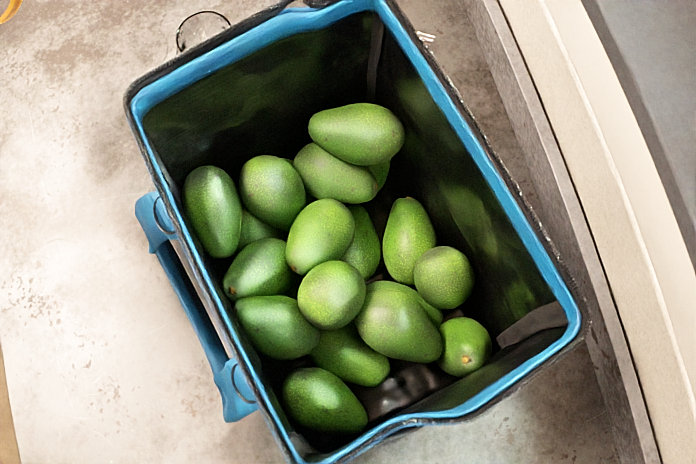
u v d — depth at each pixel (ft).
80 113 2.572
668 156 1.424
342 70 2.066
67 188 2.479
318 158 2.127
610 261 2.139
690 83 1.478
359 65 2.082
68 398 2.246
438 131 1.849
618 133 1.865
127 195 2.467
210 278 1.665
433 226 2.263
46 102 2.591
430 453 2.192
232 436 2.213
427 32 2.660
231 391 1.740
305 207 2.135
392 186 2.446
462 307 2.317
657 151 1.461
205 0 2.719
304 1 1.735
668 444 1.945
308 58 1.925
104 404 2.242
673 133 1.439
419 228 2.211
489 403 1.448
